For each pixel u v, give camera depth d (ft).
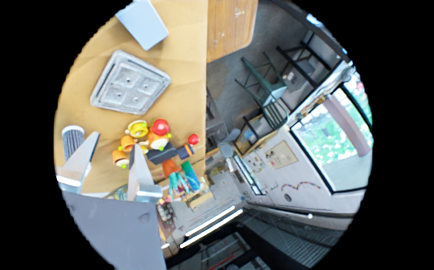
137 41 0.838
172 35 0.927
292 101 9.245
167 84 1.216
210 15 1.660
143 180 0.407
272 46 5.969
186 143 2.856
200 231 31.873
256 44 5.414
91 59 0.755
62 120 0.957
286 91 9.314
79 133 1.104
